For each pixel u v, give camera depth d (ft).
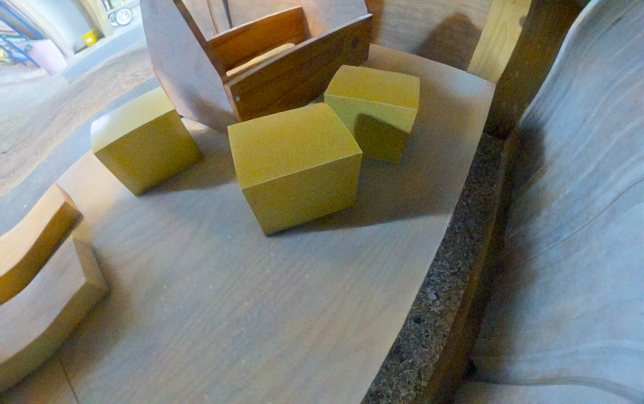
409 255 0.812
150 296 0.721
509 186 1.837
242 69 1.371
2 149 2.780
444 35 2.007
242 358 0.626
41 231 0.720
